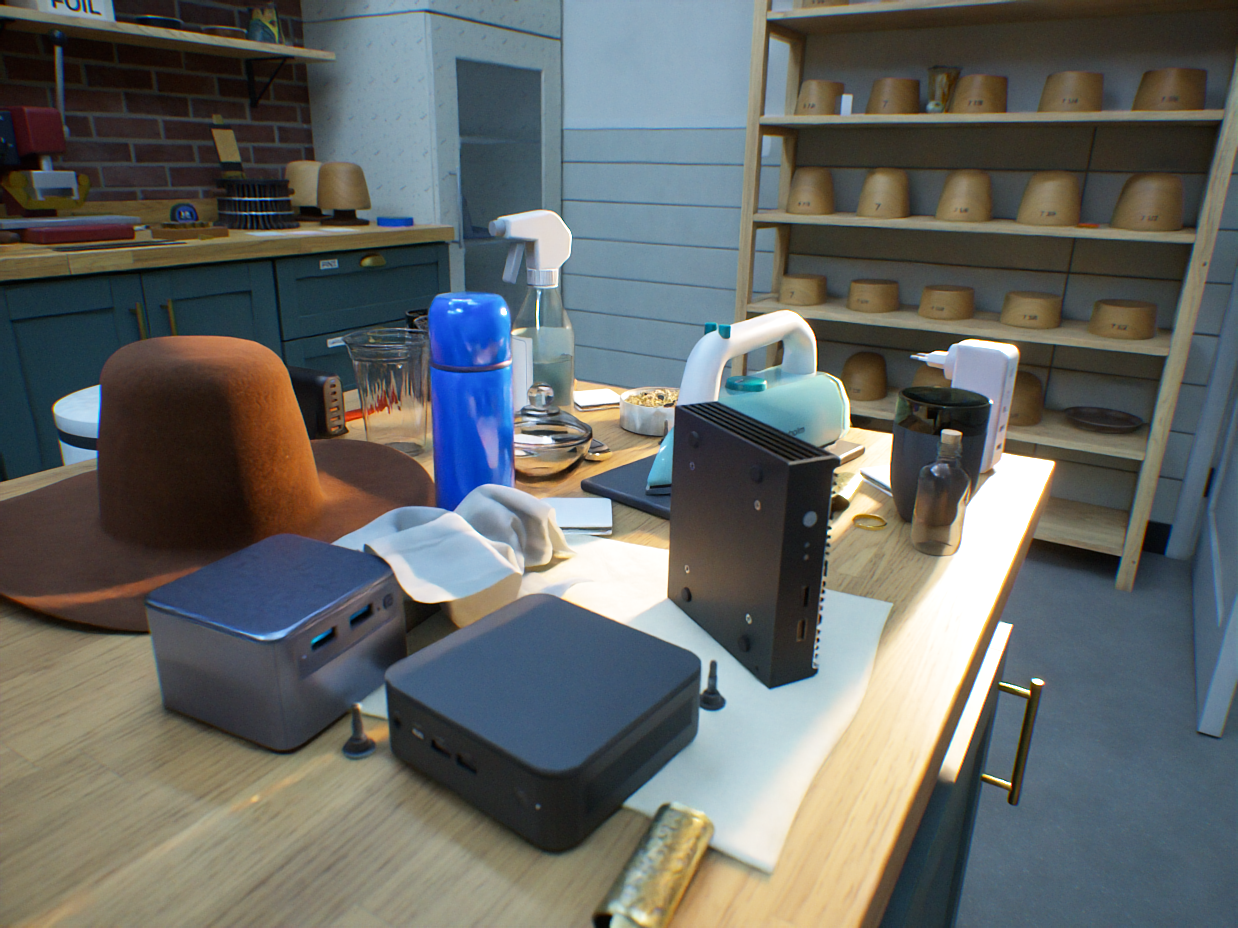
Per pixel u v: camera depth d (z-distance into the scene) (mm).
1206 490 2510
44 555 657
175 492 643
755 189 2641
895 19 2438
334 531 710
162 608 461
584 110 3249
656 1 2987
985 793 1603
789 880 380
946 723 496
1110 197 2441
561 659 460
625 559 682
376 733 472
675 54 3003
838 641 569
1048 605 2302
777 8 2782
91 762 445
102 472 675
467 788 415
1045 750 1725
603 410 1097
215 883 373
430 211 2841
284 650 436
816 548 497
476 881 376
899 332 2854
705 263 3154
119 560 652
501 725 406
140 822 406
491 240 3150
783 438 510
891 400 2740
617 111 3178
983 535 742
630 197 3242
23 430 1817
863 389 2723
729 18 2871
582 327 3518
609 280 3390
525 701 424
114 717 481
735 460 516
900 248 2779
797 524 484
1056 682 1956
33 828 401
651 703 424
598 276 3413
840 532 743
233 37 2502
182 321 2080
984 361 859
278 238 2233
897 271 2804
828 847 398
